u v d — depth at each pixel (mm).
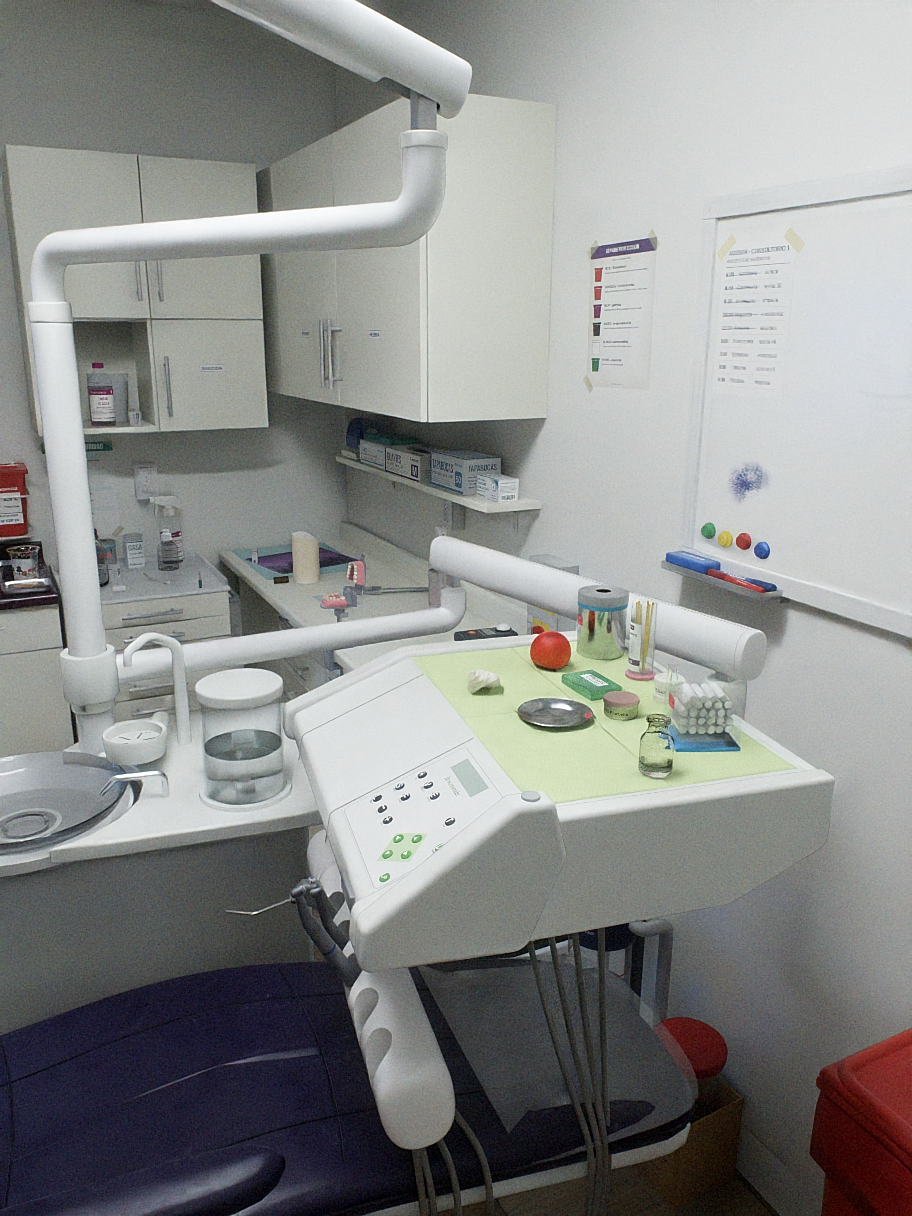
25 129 2729
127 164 2602
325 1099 1217
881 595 1417
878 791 1481
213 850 1567
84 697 1585
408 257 2012
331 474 3405
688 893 981
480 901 873
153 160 2628
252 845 1587
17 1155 1176
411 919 856
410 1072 954
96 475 3051
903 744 1428
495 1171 1187
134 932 1561
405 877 873
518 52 2118
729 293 1617
